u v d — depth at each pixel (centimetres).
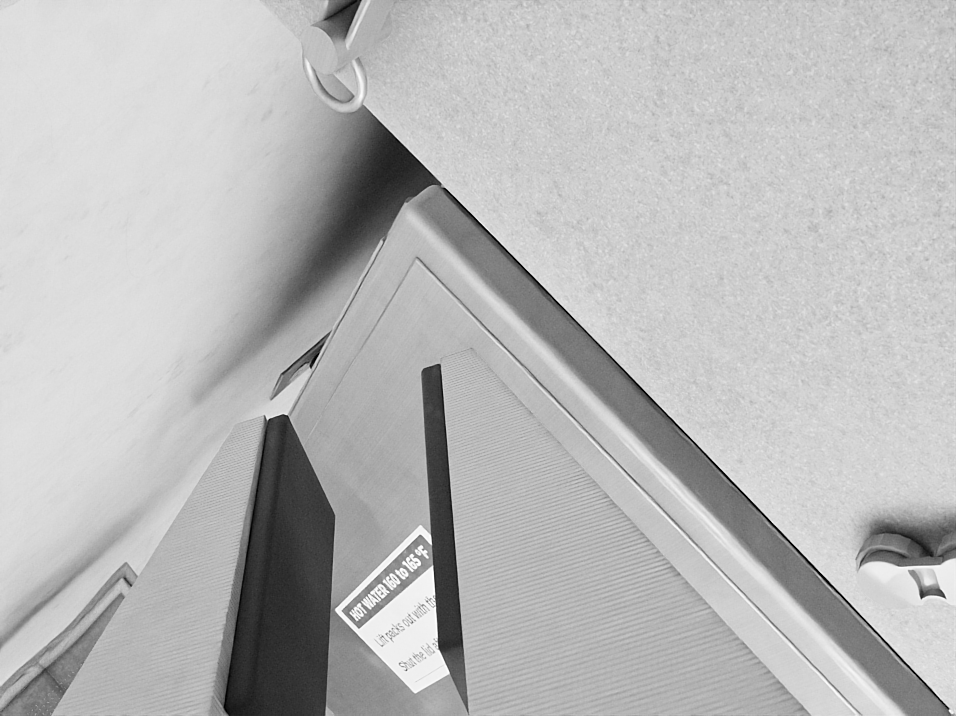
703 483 53.6
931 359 31.5
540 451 7.3
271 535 7.7
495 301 53.9
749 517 53.8
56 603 134.6
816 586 53.6
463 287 54.6
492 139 38.0
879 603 36.8
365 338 63.2
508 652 5.8
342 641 93.9
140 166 60.8
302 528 8.5
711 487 53.7
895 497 35.5
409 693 91.1
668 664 5.4
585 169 36.1
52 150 51.2
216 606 7.0
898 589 35.8
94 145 54.4
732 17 29.3
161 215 68.8
